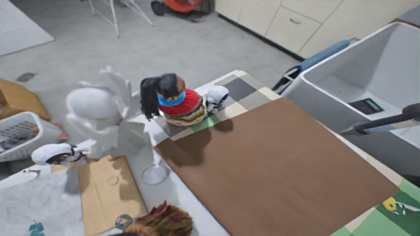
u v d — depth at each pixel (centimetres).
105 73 13.2
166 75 17.7
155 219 16.5
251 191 24.2
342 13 107.6
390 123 29.0
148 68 158.6
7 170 110.1
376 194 23.7
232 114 31.1
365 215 22.7
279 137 28.5
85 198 23.7
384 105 73.1
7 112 103.0
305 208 23.0
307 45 139.9
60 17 205.3
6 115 104.1
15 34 159.5
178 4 196.5
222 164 26.2
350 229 21.9
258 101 32.5
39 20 202.2
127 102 17.7
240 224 21.7
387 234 21.6
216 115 31.0
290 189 24.3
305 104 48.4
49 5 220.3
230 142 28.1
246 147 27.7
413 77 61.7
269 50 170.7
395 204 23.0
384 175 25.1
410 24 55.5
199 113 27.1
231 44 176.1
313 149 27.4
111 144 16.4
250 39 180.3
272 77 151.5
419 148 33.0
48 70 158.2
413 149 34.0
